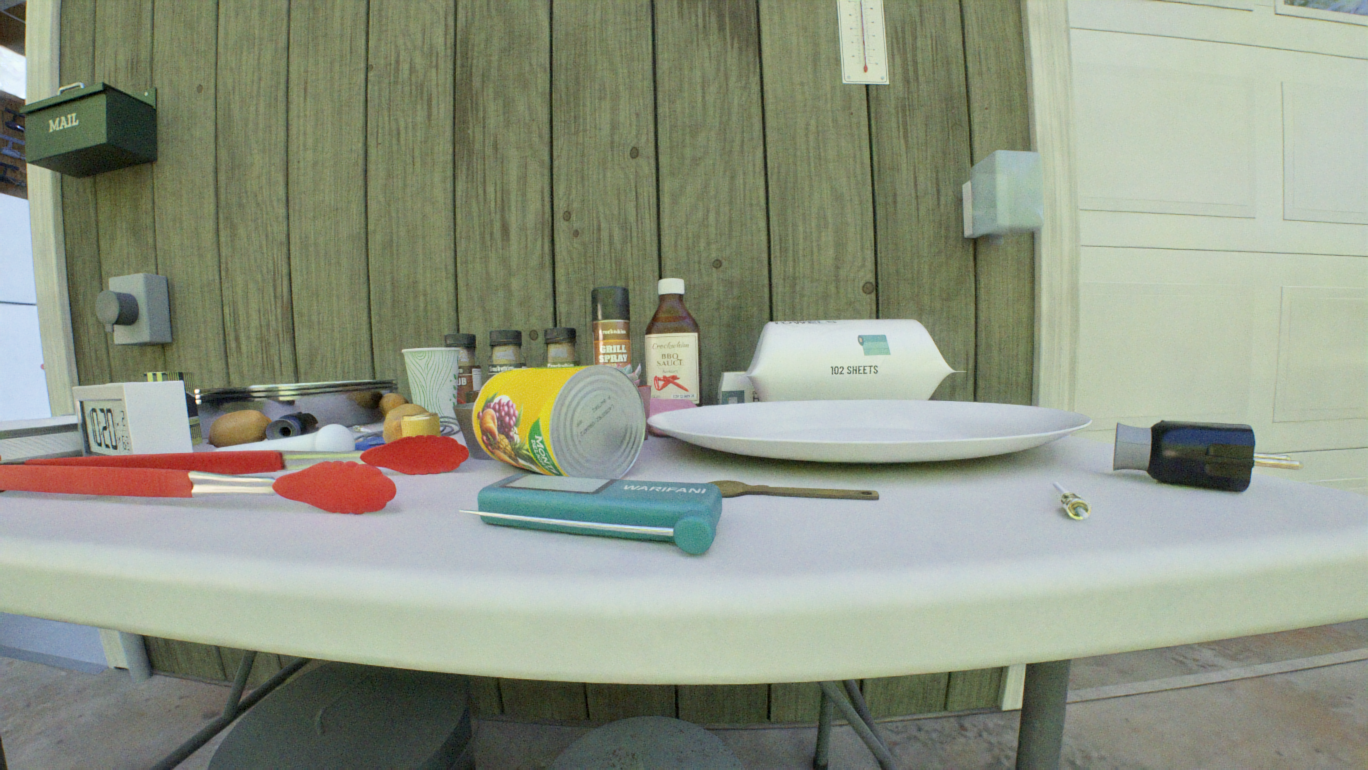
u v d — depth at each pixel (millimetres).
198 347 819
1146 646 131
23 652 924
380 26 734
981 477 239
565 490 187
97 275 813
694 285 764
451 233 772
